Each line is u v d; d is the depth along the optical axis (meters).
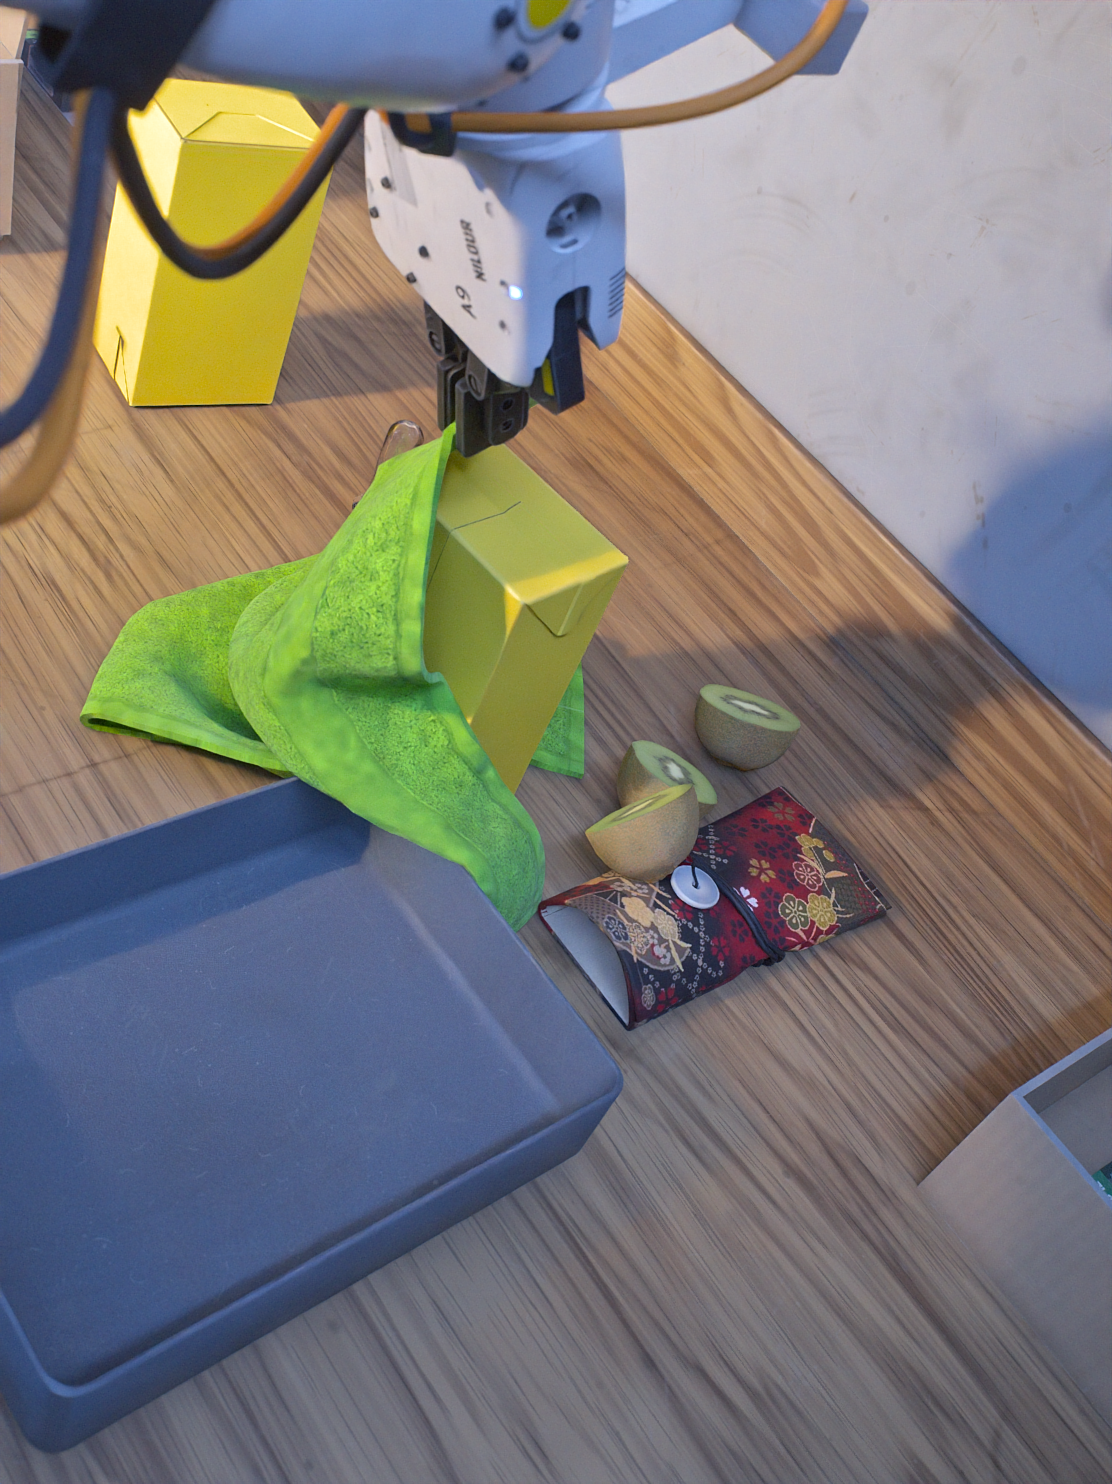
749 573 1.057
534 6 0.362
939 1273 0.736
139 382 0.946
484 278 0.540
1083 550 0.896
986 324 0.907
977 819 0.964
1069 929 0.925
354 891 0.769
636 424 1.127
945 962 0.873
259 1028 0.701
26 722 0.776
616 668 0.948
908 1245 0.740
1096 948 0.921
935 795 0.966
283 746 0.719
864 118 0.935
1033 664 0.938
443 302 0.578
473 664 0.725
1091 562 0.894
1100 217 0.841
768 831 0.871
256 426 0.990
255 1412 0.594
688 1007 0.792
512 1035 0.734
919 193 0.919
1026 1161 0.710
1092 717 0.917
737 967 0.802
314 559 0.900
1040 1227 0.713
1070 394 0.879
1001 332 0.901
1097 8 0.816
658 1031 0.776
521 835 0.766
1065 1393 0.715
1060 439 0.890
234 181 0.880
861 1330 0.702
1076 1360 0.716
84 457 0.918
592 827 0.803
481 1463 0.609
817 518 1.025
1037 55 0.846
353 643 0.681
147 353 0.934
